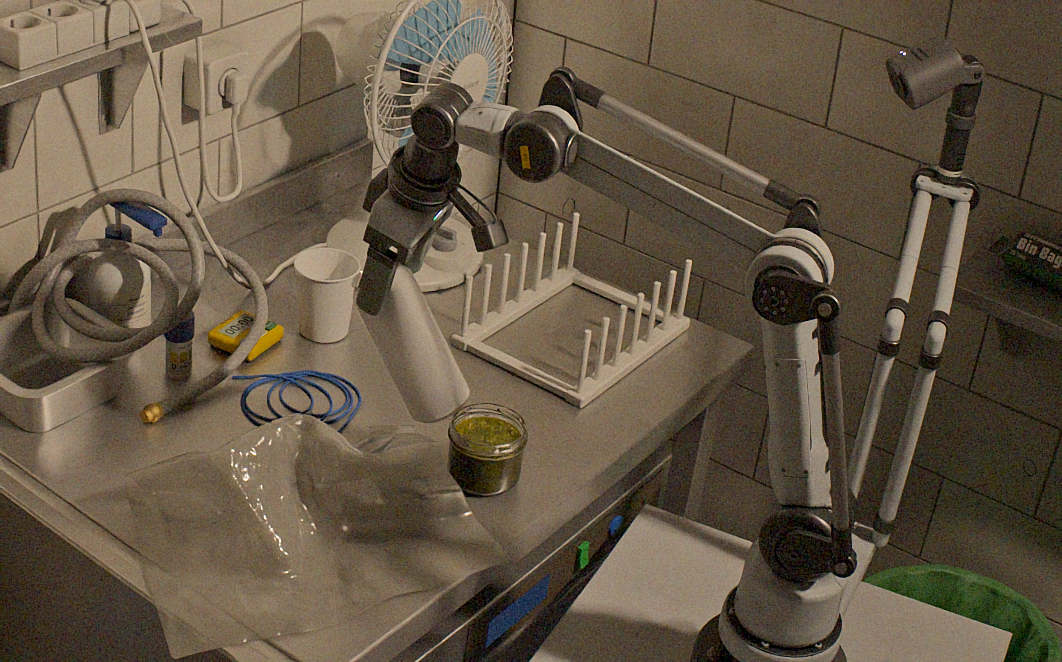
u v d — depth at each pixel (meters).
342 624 1.441
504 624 1.605
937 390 2.099
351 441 1.709
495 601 1.576
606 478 1.681
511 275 2.047
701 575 1.619
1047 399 1.974
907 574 2.097
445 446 1.703
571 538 1.667
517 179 2.561
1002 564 2.082
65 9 1.739
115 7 1.741
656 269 2.407
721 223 1.334
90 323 1.773
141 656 1.505
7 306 1.840
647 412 1.764
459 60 1.906
